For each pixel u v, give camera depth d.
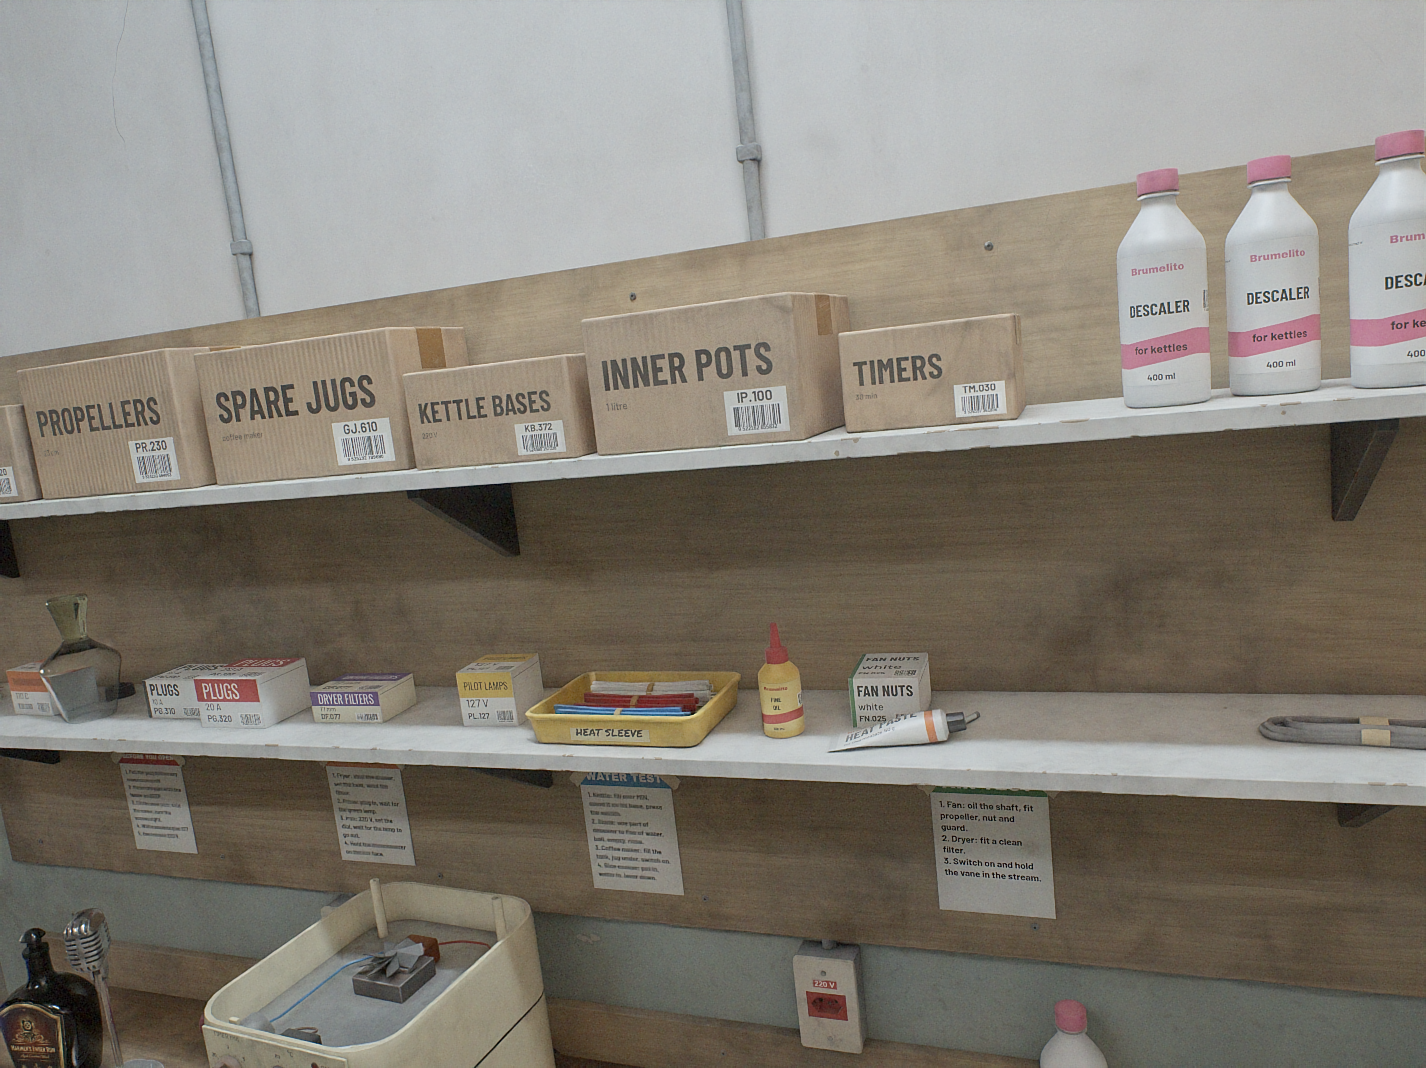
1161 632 1.048
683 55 1.126
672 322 0.954
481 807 1.385
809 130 1.094
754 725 1.094
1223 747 0.910
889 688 1.036
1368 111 0.924
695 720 1.039
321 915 1.548
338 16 1.262
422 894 1.363
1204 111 0.967
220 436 1.183
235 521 1.441
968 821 1.153
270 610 1.449
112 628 1.563
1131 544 1.042
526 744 1.114
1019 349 0.961
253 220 1.360
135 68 1.381
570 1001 1.409
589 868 1.343
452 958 1.271
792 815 1.228
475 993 1.150
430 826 1.421
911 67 1.048
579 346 1.212
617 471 0.990
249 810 1.534
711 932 1.318
